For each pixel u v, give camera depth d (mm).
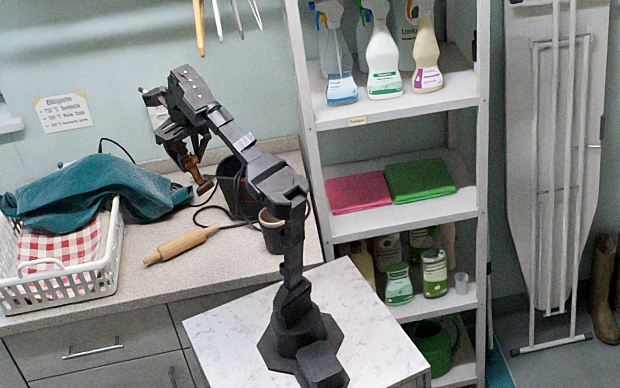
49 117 2175
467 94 2083
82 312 1928
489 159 2690
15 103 2124
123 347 2001
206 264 2038
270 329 1835
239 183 2080
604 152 2804
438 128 2555
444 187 2376
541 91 2483
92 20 2042
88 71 2126
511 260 3025
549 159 2629
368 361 1762
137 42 2113
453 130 2536
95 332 1998
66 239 2054
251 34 2187
